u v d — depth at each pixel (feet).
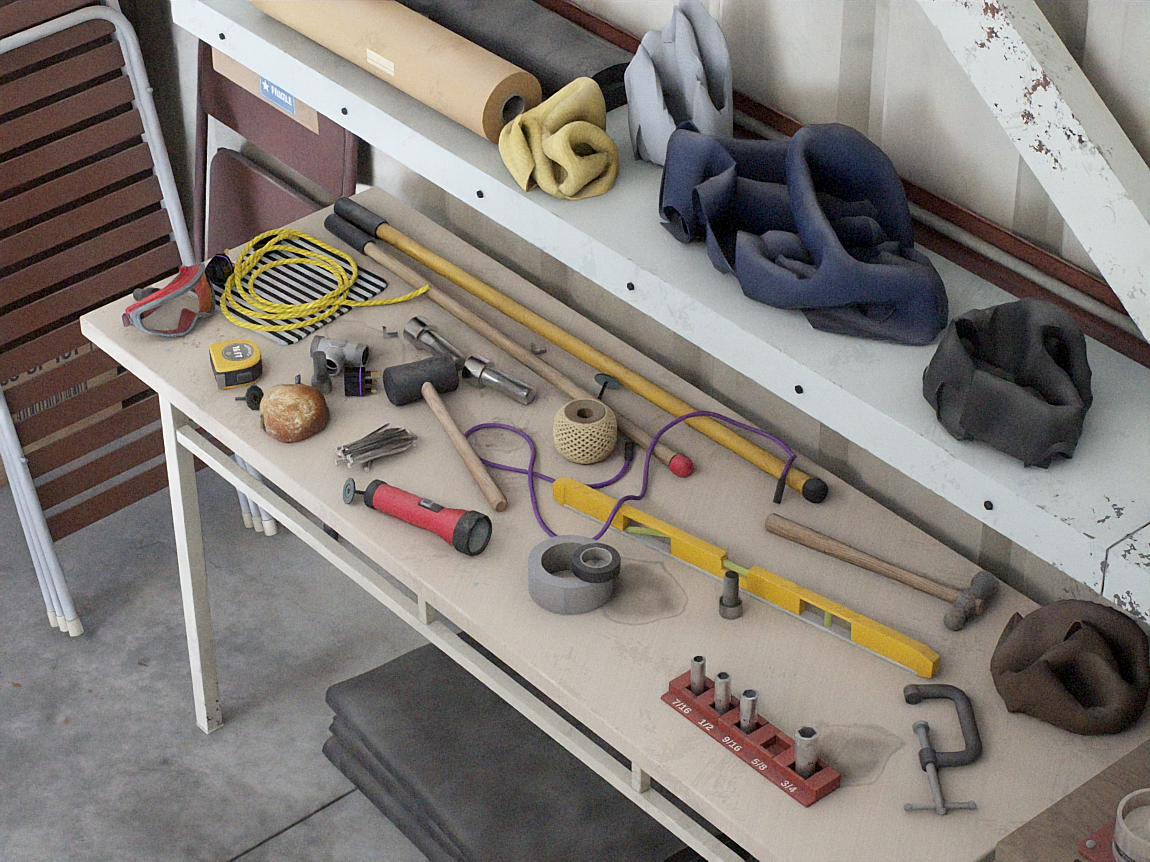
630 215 12.043
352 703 14.659
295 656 15.715
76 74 15.367
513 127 12.103
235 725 15.268
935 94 11.488
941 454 10.607
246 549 16.519
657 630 11.929
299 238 14.576
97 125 15.497
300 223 14.726
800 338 11.231
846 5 11.711
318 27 13.168
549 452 12.993
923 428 10.704
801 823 10.949
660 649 11.828
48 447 15.650
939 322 11.096
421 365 13.297
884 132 11.820
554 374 13.365
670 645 11.846
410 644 15.756
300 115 13.585
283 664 15.663
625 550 12.380
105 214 15.618
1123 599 10.105
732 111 12.117
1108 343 11.132
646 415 13.197
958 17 10.776
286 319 13.964
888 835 10.875
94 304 15.777
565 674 11.724
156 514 16.832
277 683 15.535
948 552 12.271
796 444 13.207
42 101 15.376
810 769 11.066
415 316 13.690
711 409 13.214
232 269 14.271
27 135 15.254
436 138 12.648
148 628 15.969
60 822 14.711
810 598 11.847
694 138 11.589
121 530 16.720
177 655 15.766
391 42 12.803
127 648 15.834
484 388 13.433
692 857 13.729
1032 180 11.292
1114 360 11.014
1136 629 11.284
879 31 11.752
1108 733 11.256
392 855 14.407
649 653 11.810
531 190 12.246
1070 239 11.184
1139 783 10.476
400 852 14.422
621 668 11.740
